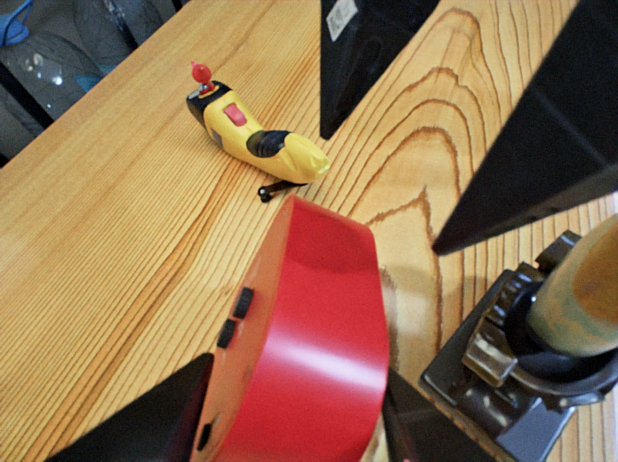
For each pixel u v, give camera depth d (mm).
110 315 288
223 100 333
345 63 114
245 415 89
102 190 373
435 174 322
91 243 334
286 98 419
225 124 335
